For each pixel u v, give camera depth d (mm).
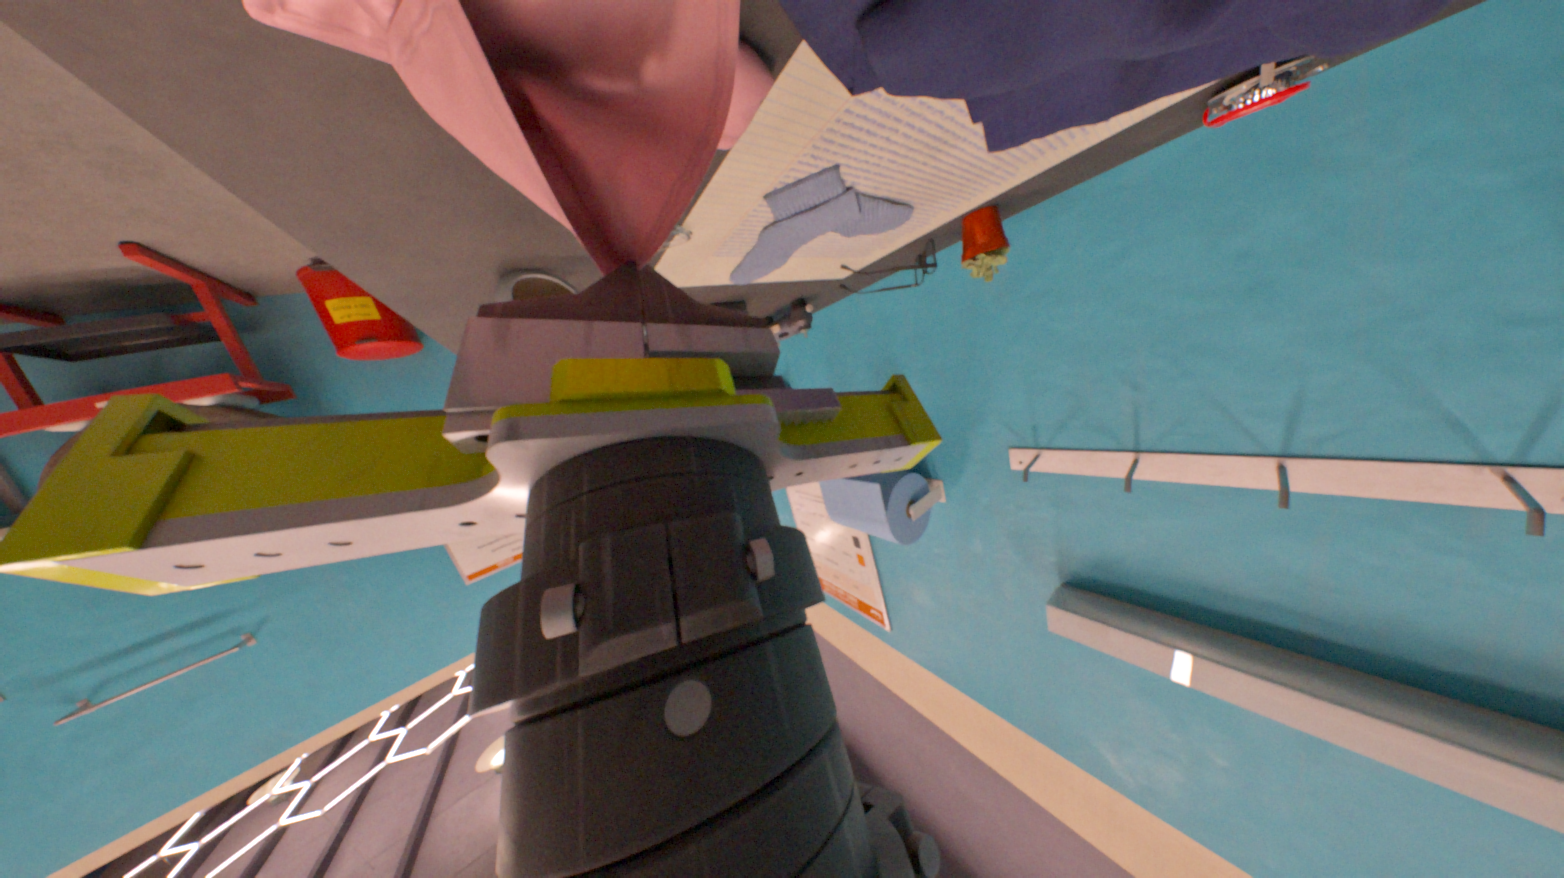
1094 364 499
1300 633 422
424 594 1796
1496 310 262
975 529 769
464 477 66
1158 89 220
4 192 709
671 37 119
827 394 98
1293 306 346
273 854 3596
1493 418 279
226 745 1404
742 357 96
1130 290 441
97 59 81
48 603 1139
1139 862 723
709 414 67
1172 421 453
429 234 199
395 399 1708
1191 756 572
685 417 65
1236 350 388
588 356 78
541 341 76
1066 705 738
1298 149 310
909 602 1054
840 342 896
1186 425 444
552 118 112
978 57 150
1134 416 483
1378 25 129
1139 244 420
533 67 120
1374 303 308
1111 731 675
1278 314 355
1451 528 313
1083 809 797
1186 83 215
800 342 1028
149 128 102
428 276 242
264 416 1271
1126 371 473
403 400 1726
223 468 55
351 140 131
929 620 1008
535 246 246
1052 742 803
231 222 1037
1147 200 401
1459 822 360
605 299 96
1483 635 316
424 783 4060
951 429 728
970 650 916
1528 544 283
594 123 117
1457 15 232
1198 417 432
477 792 3782
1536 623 290
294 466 58
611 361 64
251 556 56
